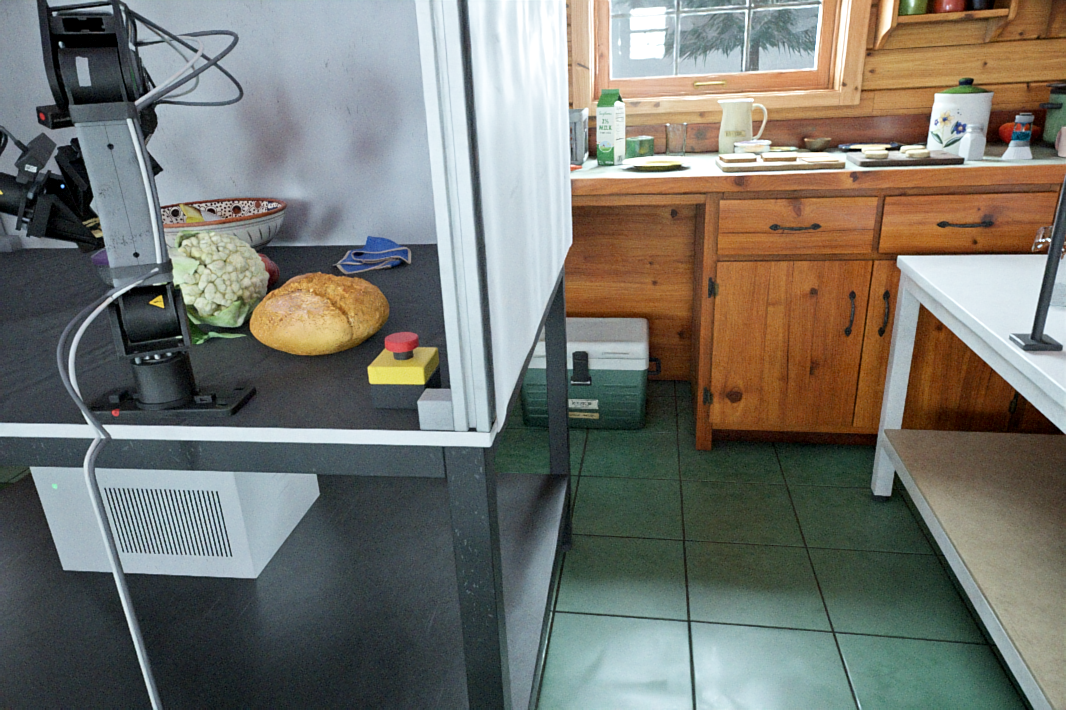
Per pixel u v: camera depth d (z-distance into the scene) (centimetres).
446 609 140.8
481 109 70.4
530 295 104.1
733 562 187.6
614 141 235.7
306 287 105.5
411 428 82.2
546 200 124.3
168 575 154.8
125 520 151.1
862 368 222.7
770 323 222.0
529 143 104.1
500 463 240.7
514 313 93.3
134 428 86.4
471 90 70.4
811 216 209.0
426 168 169.0
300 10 159.8
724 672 153.9
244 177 175.3
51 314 131.6
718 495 217.1
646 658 158.4
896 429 201.6
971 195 200.8
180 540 151.2
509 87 87.5
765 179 205.8
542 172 119.6
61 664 132.4
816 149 245.3
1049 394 115.7
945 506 166.3
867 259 212.4
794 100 253.4
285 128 169.8
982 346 142.0
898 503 209.5
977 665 153.3
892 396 198.8
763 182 206.2
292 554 159.6
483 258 76.3
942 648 157.9
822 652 158.0
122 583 82.7
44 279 156.9
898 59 246.0
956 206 202.3
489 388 81.1
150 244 85.4
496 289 78.7
